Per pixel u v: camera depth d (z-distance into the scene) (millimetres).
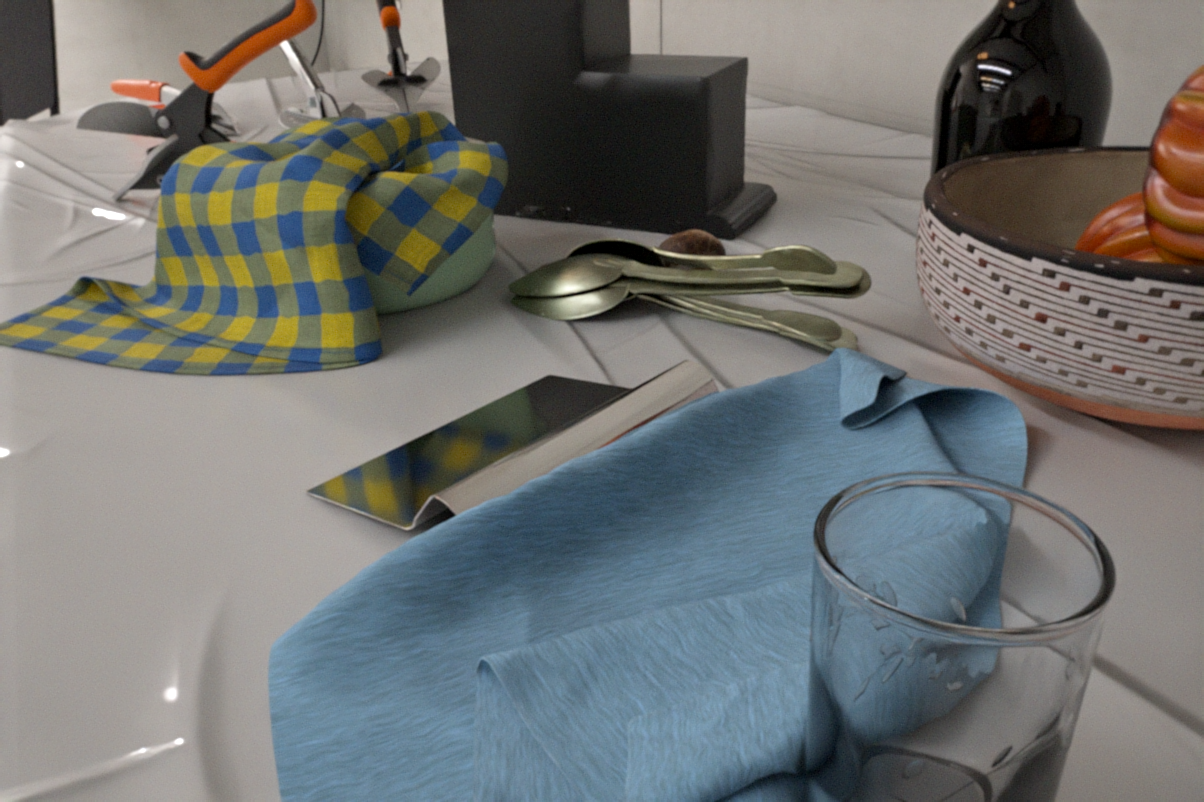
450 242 577
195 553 387
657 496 402
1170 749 286
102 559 377
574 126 743
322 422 488
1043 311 412
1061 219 570
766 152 976
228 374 540
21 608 344
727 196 760
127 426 482
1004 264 421
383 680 319
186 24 2742
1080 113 558
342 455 458
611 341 567
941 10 929
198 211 583
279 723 303
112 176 969
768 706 275
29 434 463
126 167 1007
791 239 728
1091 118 563
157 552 385
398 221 565
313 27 2899
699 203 725
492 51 747
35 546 380
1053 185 562
